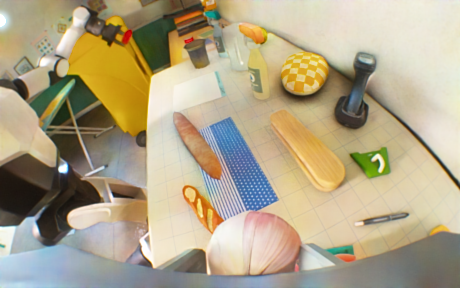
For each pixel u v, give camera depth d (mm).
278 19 832
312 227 306
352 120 389
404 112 377
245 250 71
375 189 306
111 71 1316
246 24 412
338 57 568
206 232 355
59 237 416
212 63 821
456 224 184
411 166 301
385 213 270
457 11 124
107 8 2026
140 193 698
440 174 258
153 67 3041
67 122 3137
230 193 398
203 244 340
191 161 483
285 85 512
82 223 436
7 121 216
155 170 496
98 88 1306
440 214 214
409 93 338
